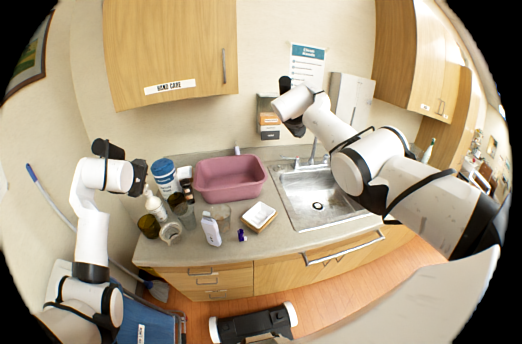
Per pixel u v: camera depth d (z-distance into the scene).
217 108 0.814
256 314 0.845
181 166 0.962
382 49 0.615
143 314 0.516
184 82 0.444
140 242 0.537
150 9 0.276
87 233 0.190
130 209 1.123
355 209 0.874
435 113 0.628
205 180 0.850
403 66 0.527
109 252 0.810
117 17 0.252
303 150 1.031
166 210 0.687
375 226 0.585
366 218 0.620
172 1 0.279
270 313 0.833
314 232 0.587
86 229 0.191
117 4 0.218
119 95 0.413
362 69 0.757
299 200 0.974
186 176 0.823
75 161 0.617
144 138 0.830
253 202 0.733
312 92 0.355
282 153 1.021
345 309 0.924
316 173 0.957
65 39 0.292
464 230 0.062
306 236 0.574
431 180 0.117
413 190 0.134
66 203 0.524
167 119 0.797
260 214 0.643
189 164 0.963
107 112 0.686
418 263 1.059
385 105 0.917
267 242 0.561
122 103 0.432
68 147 0.556
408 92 0.558
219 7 0.322
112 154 0.269
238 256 0.517
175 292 1.085
